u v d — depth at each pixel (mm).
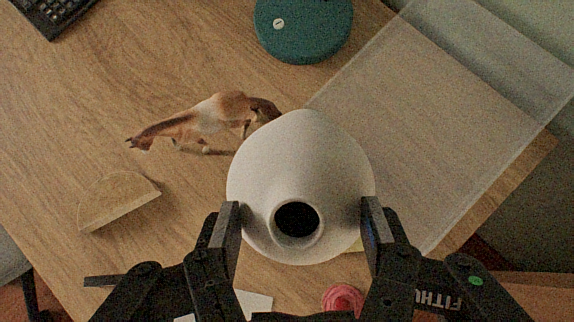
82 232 652
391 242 142
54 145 696
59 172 682
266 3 705
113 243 644
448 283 128
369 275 601
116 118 700
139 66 724
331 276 604
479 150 636
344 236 178
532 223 960
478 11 607
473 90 663
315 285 603
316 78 691
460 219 611
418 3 695
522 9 547
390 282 116
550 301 797
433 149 643
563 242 917
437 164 636
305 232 255
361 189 178
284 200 148
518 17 561
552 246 970
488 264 1286
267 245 179
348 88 681
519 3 544
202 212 645
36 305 1288
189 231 639
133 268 134
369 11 716
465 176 628
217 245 145
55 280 635
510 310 111
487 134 642
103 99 712
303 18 689
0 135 709
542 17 533
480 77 714
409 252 133
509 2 554
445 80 671
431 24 709
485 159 632
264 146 179
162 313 135
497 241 1204
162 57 725
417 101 666
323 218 148
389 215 165
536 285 801
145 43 735
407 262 130
